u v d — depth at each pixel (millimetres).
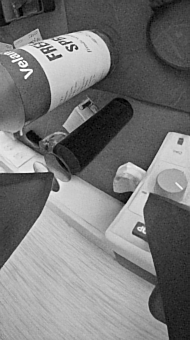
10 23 320
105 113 200
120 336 152
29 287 253
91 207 328
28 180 52
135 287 215
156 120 200
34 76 126
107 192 348
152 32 153
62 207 345
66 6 213
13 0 263
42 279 264
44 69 132
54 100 146
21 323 196
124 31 176
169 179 113
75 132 181
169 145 163
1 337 174
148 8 143
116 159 286
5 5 276
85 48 161
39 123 422
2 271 285
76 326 182
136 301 194
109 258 275
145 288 208
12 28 324
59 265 283
